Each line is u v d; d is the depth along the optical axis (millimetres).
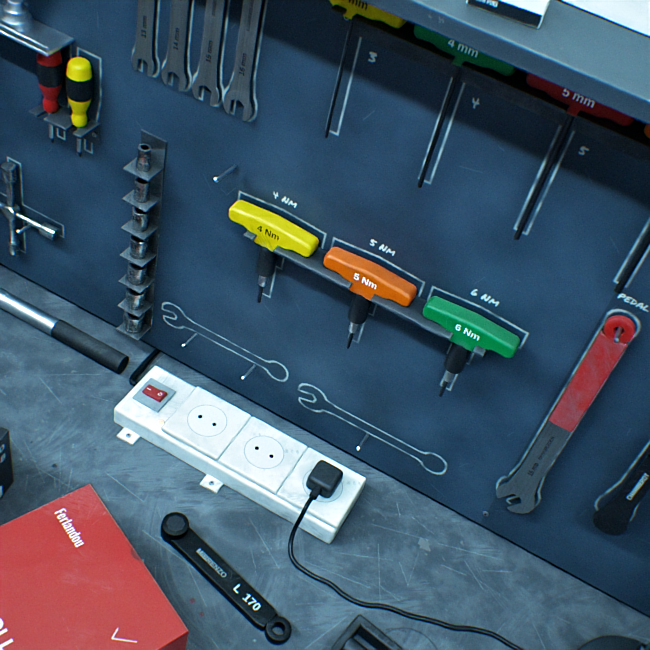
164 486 1107
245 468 1101
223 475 1111
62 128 1019
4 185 1186
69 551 915
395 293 945
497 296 921
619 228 814
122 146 1043
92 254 1186
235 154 971
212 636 988
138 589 902
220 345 1174
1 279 1290
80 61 973
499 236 878
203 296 1133
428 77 813
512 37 675
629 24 725
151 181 1051
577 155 791
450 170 860
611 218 812
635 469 972
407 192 897
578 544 1083
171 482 1113
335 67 851
